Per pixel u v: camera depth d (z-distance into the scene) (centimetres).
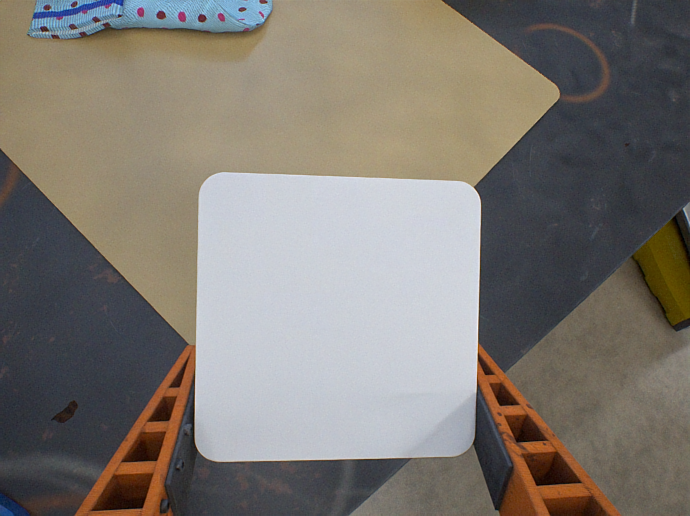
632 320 130.2
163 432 10.8
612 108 40.8
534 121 38.8
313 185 11.7
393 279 11.9
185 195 32.2
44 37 35.7
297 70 37.7
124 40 36.6
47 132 32.7
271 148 34.6
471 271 12.1
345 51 39.1
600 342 126.5
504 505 10.7
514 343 31.4
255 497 26.0
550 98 40.1
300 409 11.7
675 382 124.8
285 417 11.7
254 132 34.9
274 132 35.1
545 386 119.9
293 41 38.8
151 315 29.1
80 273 29.5
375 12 41.3
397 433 12.0
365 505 104.2
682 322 125.2
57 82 34.4
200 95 35.6
